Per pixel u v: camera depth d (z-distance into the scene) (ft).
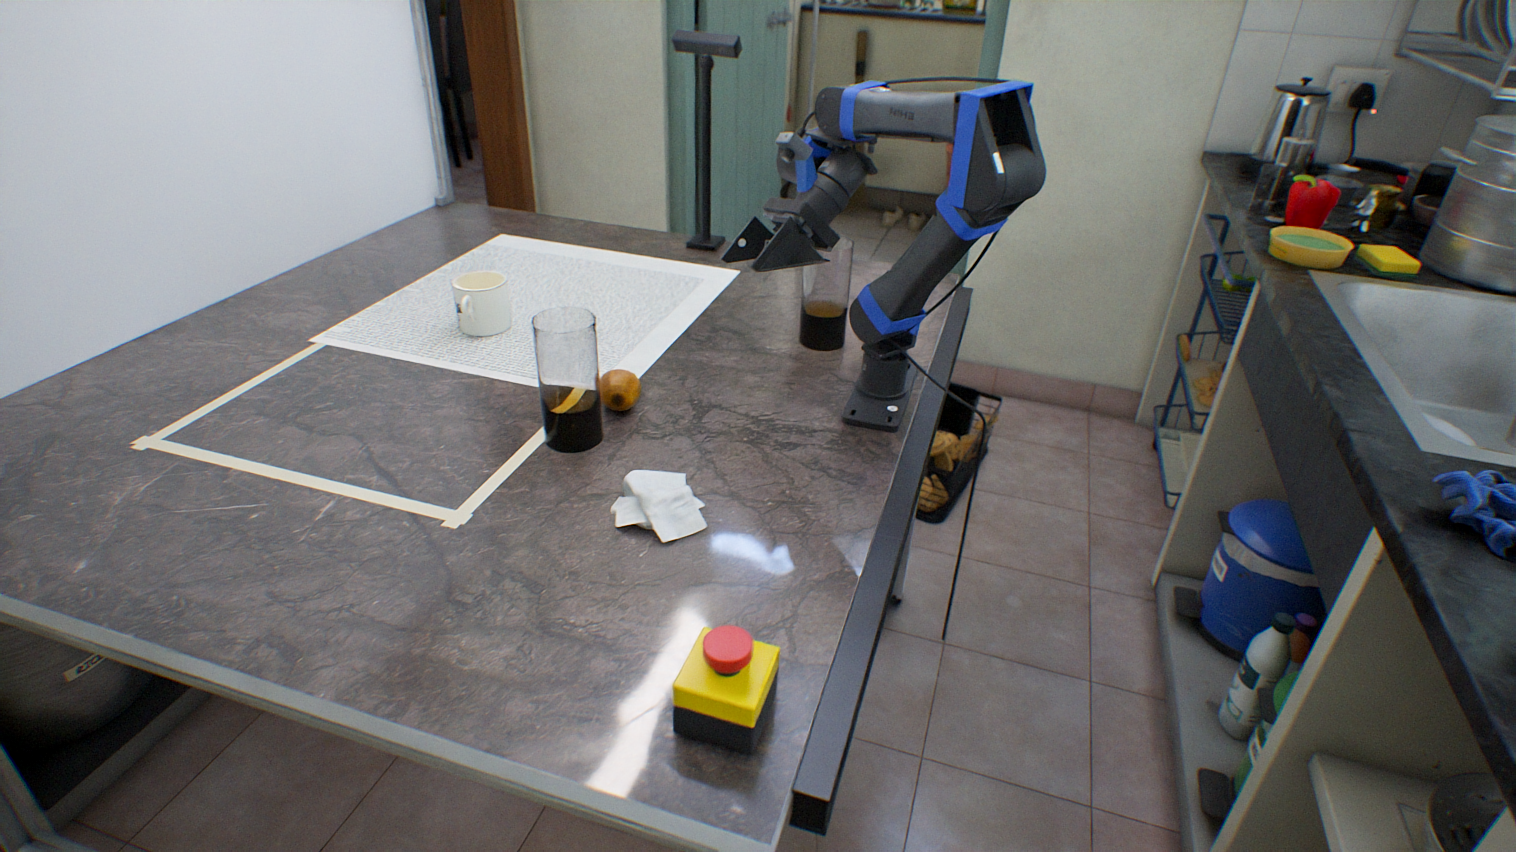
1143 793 5.102
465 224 5.649
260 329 4.211
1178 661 5.759
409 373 3.884
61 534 2.849
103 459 3.224
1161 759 5.314
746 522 3.039
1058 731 5.468
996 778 5.153
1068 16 7.399
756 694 2.158
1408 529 2.881
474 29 8.866
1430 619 2.568
